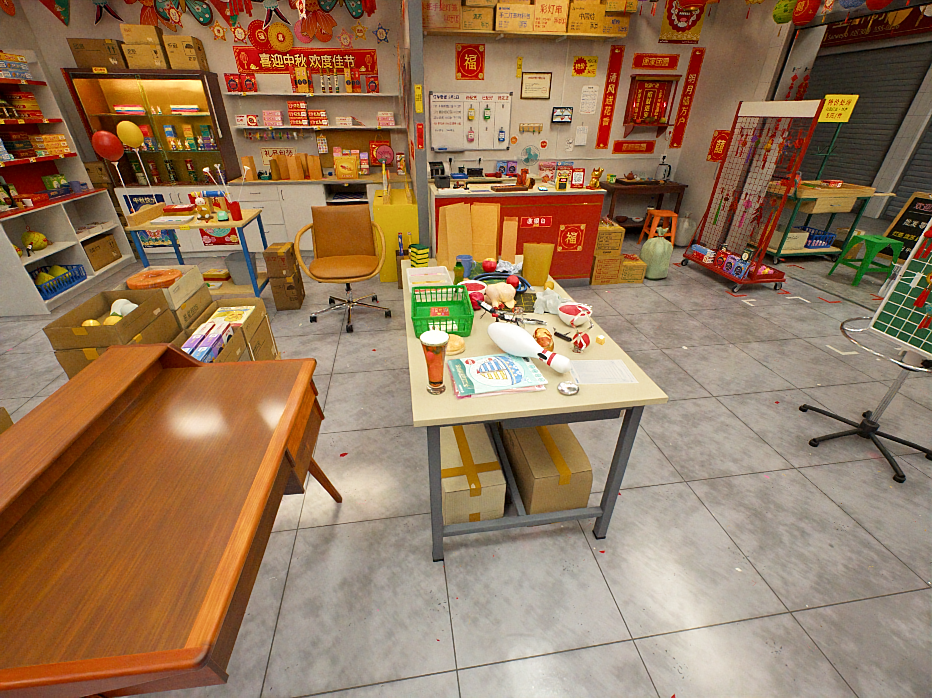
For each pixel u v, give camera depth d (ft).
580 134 17.135
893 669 4.254
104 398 3.646
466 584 5.004
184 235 15.537
